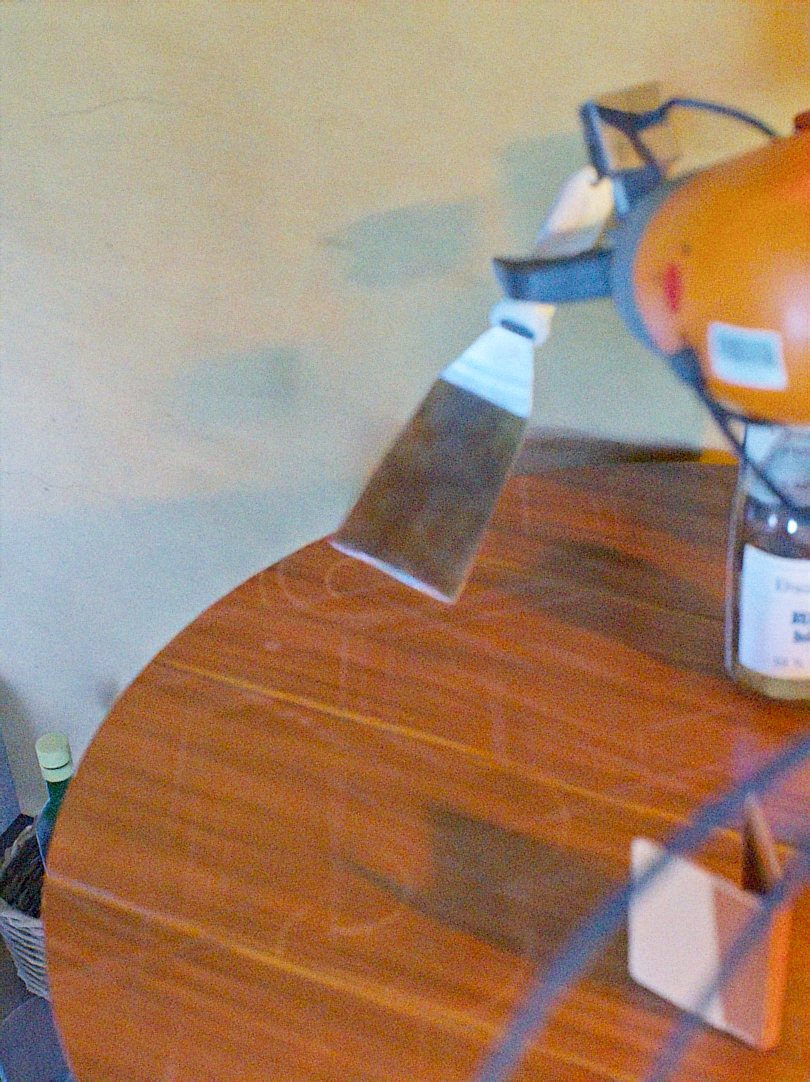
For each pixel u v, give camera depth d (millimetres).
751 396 746
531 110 1352
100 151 1571
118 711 1202
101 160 1576
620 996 977
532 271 946
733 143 1291
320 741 1165
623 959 998
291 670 1228
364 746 1159
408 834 1090
